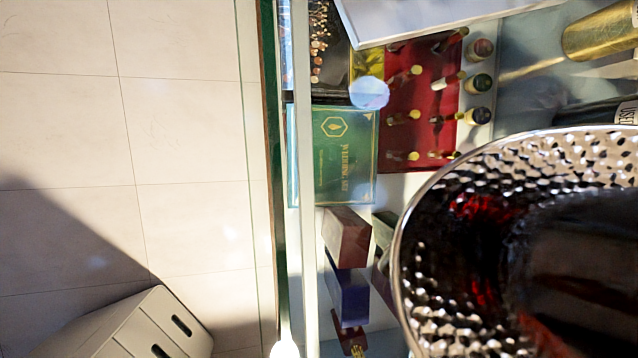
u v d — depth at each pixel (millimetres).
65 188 880
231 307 1083
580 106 206
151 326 833
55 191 875
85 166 883
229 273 1057
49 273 910
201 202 988
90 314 899
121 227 939
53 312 933
